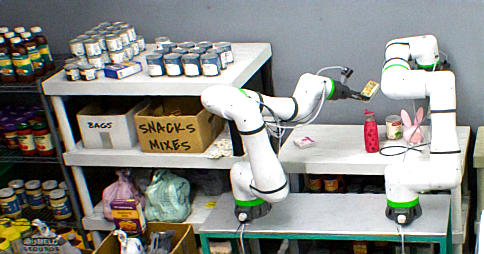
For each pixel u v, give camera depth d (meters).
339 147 3.878
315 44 3.965
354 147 3.866
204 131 3.727
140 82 3.558
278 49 4.013
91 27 4.137
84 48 3.723
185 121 3.658
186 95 3.930
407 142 3.880
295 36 3.963
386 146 3.853
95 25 4.128
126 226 3.710
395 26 3.847
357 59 3.965
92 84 3.606
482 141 3.834
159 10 4.023
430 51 3.631
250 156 3.190
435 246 4.423
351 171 3.731
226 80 3.512
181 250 3.651
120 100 4.055
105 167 4.560
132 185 3.982
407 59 3.567
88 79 3.613
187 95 3.929
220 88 3.170
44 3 4.117
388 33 3.870
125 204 3.650
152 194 3.840
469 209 4.108
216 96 3.136
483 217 2.948
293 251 4.036
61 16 4.137
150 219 3.891
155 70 3.587
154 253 3.582
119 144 3.826
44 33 4.203
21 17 4.181
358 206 3.509
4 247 4.330
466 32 3.799
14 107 4.262
